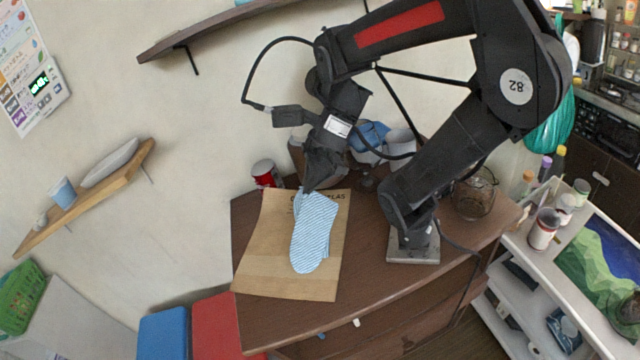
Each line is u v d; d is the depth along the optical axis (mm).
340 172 329
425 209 378
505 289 711
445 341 903
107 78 400
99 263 645
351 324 585
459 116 186
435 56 639
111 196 553
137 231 642
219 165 629
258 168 596
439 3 137
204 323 704
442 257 387
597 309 313
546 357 446
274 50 516
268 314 388
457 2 125
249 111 579
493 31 106
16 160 352
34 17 224
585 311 330
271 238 524
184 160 587
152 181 582
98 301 734
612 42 618
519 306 639
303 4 472
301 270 436
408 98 695
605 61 709
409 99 697
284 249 492
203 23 333
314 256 442
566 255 462
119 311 804
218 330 676
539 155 1178
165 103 494
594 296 339
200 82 500
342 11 505
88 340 594
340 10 502
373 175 607
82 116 412
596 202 842
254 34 481
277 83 563
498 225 394
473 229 408
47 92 321
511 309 626
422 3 149
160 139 534
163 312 762
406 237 383
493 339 817
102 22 323
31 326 369
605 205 781
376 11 194
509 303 634
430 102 725
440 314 570
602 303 314
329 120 359
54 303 514
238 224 594
